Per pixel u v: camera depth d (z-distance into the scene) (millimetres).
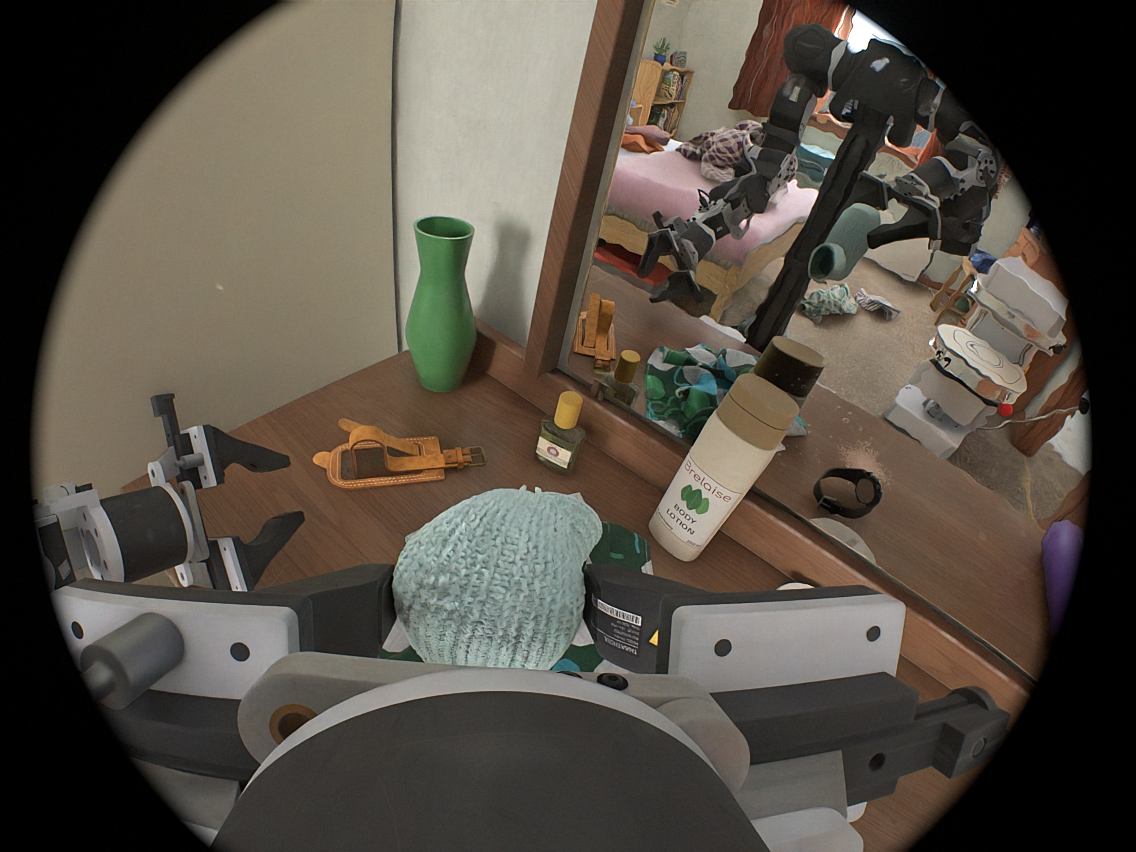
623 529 465
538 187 497
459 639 116
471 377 620
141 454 534
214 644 59
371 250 659
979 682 392
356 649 109
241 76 391
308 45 423
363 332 736
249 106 419
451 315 509
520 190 513
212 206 452
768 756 61
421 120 545
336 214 581
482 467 513
